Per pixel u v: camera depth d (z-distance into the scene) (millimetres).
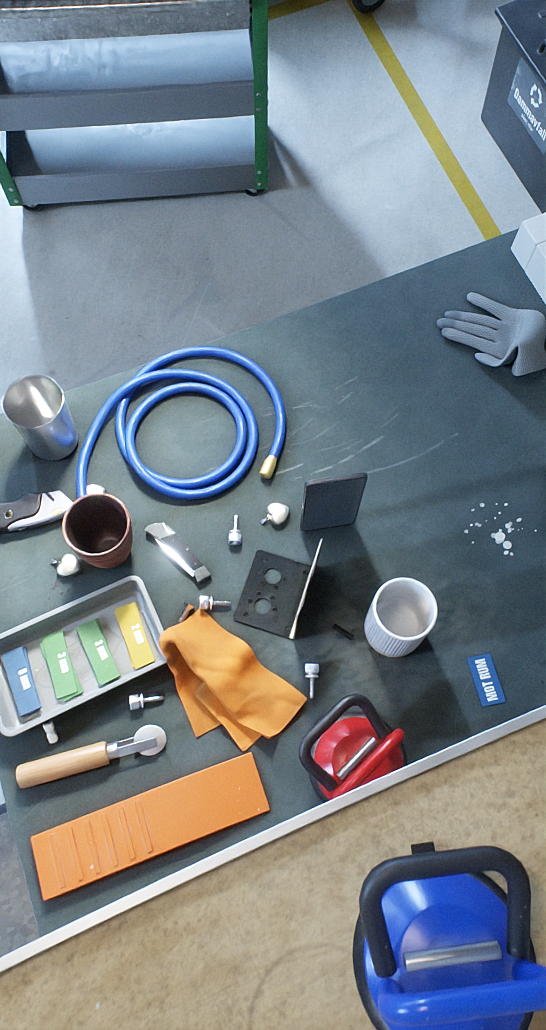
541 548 1094
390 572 1081
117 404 1167
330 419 1161
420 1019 463
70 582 1073
